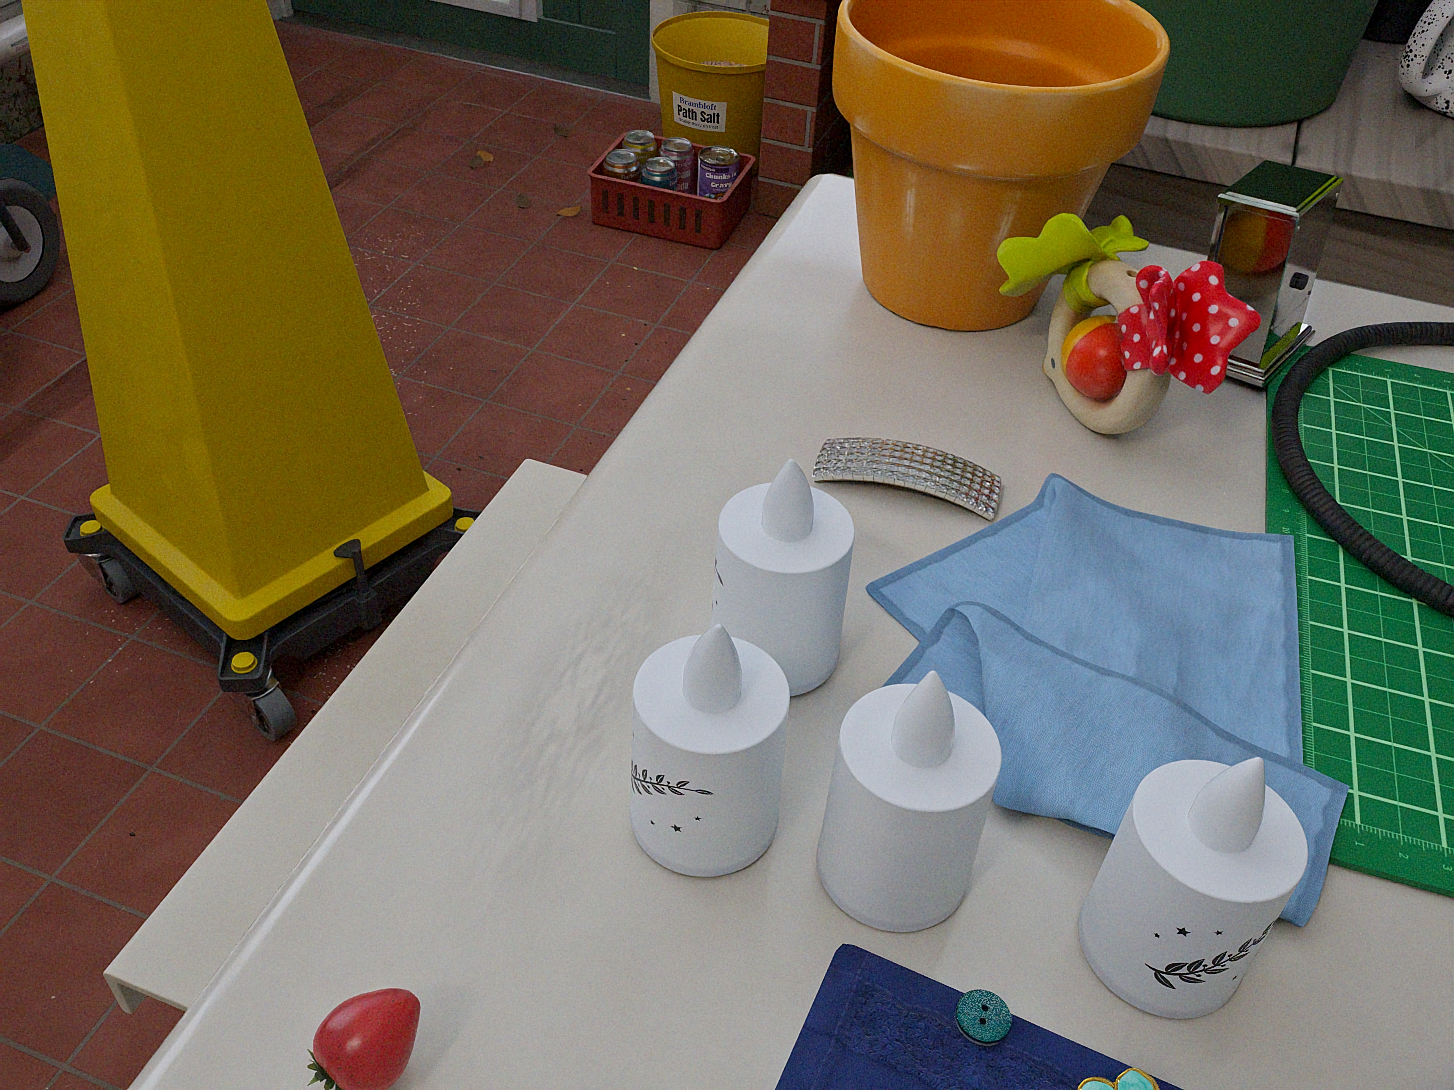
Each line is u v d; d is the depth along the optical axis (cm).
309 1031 34.5
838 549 40.5
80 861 134.6
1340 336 59.5
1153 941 34.0
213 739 146.9
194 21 112.7
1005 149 51.9
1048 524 49.0
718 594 42.3
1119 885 34.5
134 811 139.4
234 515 136.6
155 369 130.3
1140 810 33.7
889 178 56.1
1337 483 53.3
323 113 265.5
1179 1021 35.9
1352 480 53.5
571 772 41.1
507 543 51.3
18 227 200.6
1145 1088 32.1
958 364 59.1
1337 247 74.3
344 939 36.5
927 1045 34.4
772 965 36.5
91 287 132.0
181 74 113.6
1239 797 31.9
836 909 37.9
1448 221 68.7
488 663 44.3
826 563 40.0
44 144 249.3
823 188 71.1
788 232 67.3
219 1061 33.8
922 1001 35.4
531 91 278.4
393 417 147.8
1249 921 32.5
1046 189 54.4
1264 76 69.8
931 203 55.5
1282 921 38.4
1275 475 53.5
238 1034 34.3
